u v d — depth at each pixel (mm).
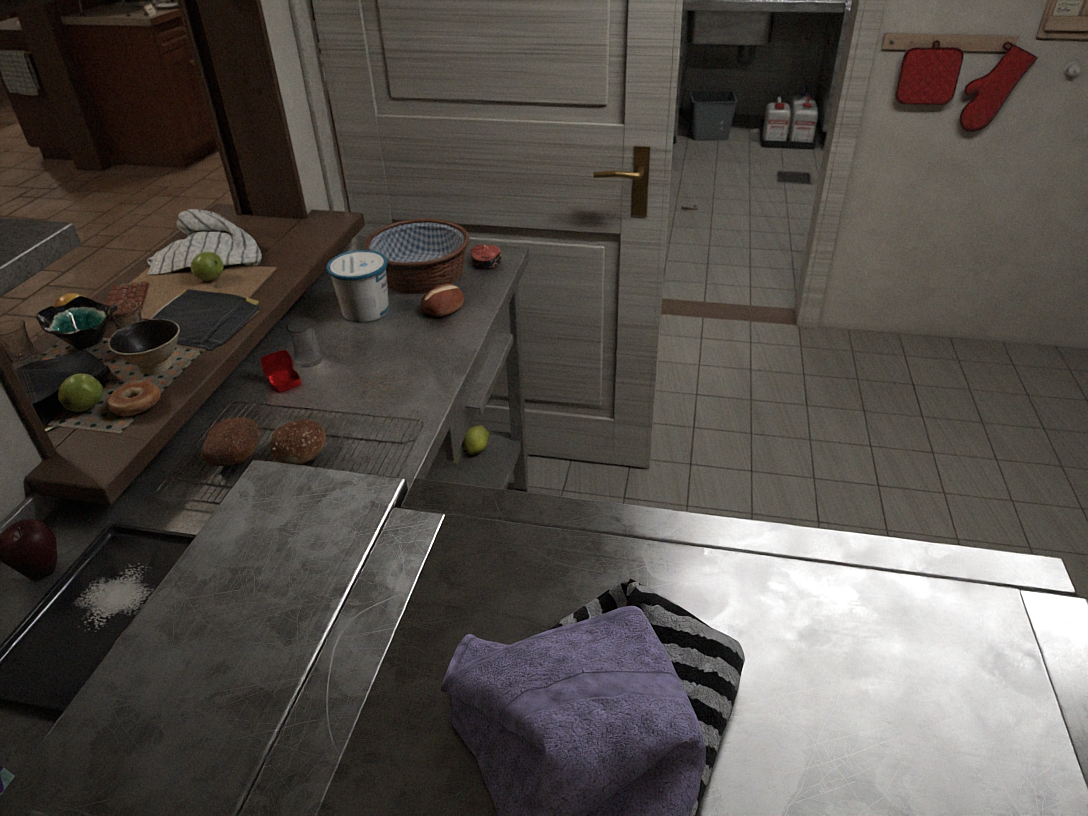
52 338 1643
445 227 2035
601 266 2265
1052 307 3135
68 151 5258
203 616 590
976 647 553
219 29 1841
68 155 5277
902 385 3034
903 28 2667
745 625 572
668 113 1970
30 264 905
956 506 2508
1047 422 2834
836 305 3314
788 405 2950
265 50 1848
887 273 3187
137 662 559
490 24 1934
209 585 614
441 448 1663
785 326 3397
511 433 2442
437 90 2057
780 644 559
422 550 638
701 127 5251
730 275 3778
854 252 3163
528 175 2140
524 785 439
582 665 470
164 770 495
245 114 1955
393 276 1893
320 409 1527
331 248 1966
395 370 1660
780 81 5563
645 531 657
